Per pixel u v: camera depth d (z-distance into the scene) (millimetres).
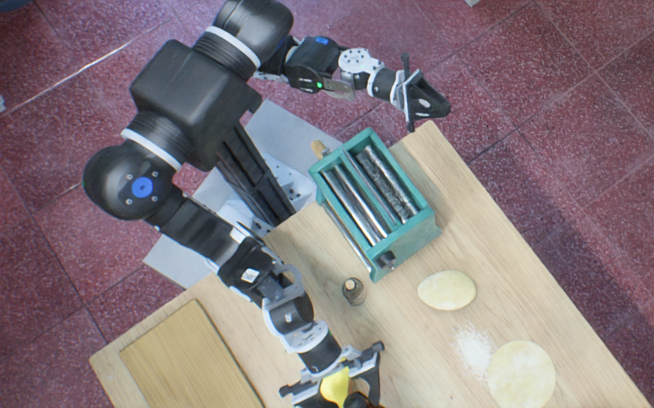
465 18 2827
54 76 2736
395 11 2833
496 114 2706
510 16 2832
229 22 1450
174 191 1419
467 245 1770
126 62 2756
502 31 2811
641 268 2537
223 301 1727
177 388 1646
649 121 2703
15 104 2701
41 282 2510
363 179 1610
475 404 1662
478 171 2637
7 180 2616
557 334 1709
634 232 2575
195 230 1444
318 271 1749
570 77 2754
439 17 2827
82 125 2679
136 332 1706
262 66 1659
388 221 1606
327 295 1732
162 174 1374
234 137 1578
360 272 1749
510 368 1682
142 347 1672
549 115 2706
